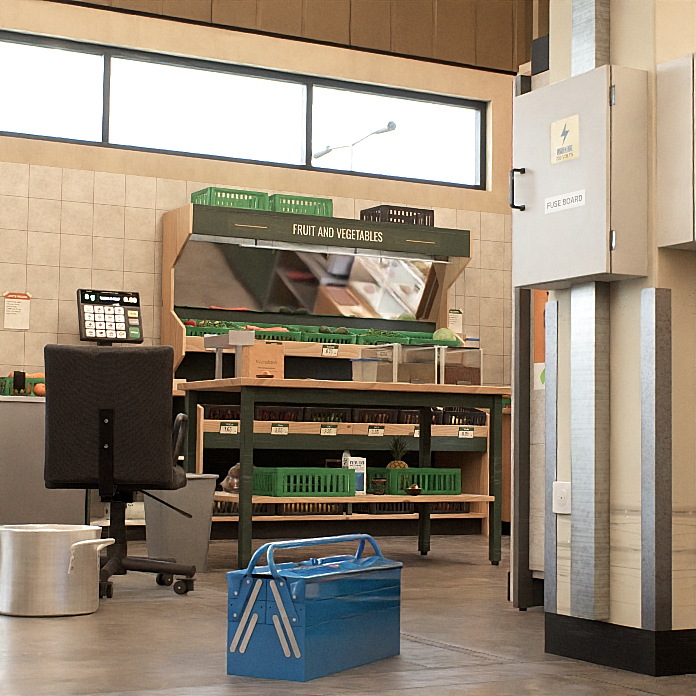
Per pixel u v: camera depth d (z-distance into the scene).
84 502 8.013
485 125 10.206
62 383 5.044
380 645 3.715
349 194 9.576
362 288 9.479
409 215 9.360
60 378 5.044
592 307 3.694
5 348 8.433
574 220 3.643
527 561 4.887
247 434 6.219
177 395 8.290
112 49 8.916
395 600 3.801
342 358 9.438
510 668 3.600
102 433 5.044
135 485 5.174
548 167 3.751
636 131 3.588
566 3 3.932
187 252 8.863
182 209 8.658
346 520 8.761
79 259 8.674
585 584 3.670
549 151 3.750
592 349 3.686
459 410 9.484
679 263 3.599
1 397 7.804
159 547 6.131
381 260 9.317
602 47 3.742
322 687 3.280
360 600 3.618
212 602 5.023
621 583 3.622
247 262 9.062
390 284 9.568
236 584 3.443
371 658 3.667
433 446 9.016
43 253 8.571
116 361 5.031
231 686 3.277
